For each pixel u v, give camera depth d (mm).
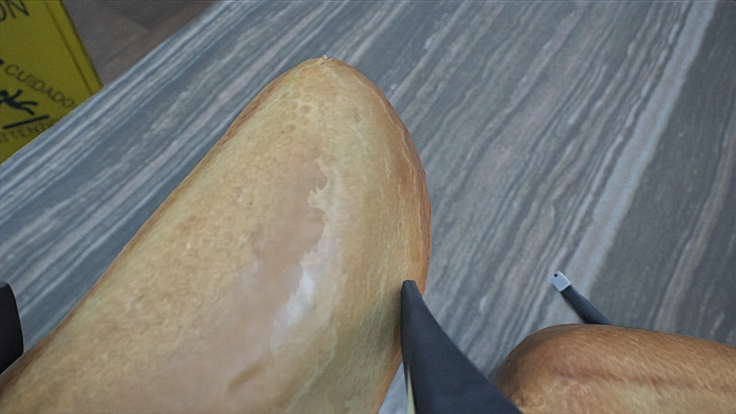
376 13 379
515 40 386
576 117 356
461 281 282
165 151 296
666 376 192
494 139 336
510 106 352
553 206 316
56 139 290
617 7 423
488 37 383
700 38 419
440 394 74
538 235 304
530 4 409
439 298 276
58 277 253
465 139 332
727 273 310
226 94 322
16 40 787
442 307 273
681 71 395
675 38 414
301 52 349
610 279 297
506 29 391
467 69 364
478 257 291
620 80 381
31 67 826
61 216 268
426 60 362
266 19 360
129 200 278
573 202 320
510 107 352
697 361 201
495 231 301
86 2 1353
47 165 281
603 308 287
